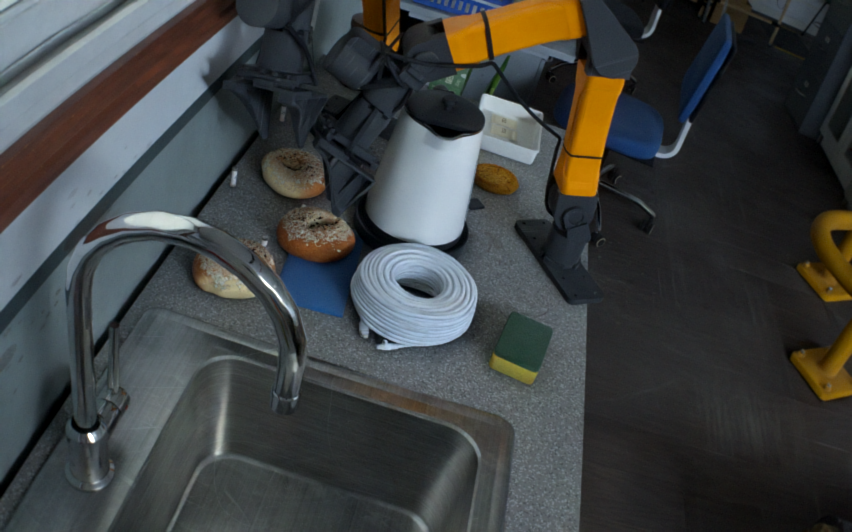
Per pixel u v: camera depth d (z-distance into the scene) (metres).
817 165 4.459
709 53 2.716
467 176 1.151
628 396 2.465
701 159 4.018
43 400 0.817
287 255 1.140
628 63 1.031
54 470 0.770
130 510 0.789
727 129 4.462
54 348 0.812
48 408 0.836
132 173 0.892
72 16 0.725
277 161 1.250
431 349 1.064
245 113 1.295
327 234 1.130
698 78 2.716
